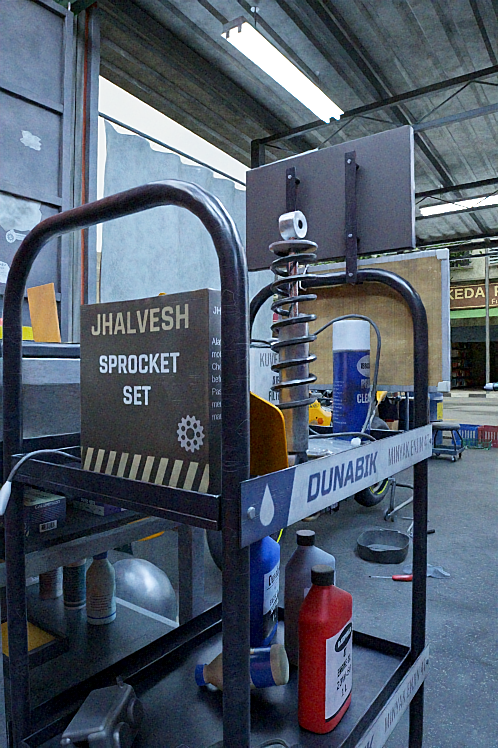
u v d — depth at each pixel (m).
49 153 2.435
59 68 2.469
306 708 0.693
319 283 0.963
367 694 0.776
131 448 0.539
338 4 2.830
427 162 4.596
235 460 0.421
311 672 0.689
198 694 0.780
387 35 3.111
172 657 0.870
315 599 0.706
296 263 0.629
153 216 3.277
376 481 0.652
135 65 3.449
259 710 0.741
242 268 0.425
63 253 2.469
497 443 6.262
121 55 3.340
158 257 3.302
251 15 2.947
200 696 0.775
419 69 3.397
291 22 2.994
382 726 0.680
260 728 0.701
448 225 6.596
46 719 0.698
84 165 2.793
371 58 3.346
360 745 0.618
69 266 2.663
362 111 3.713
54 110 2.431
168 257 3.332
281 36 3.161
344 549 2.701
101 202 0.524
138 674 0.805
